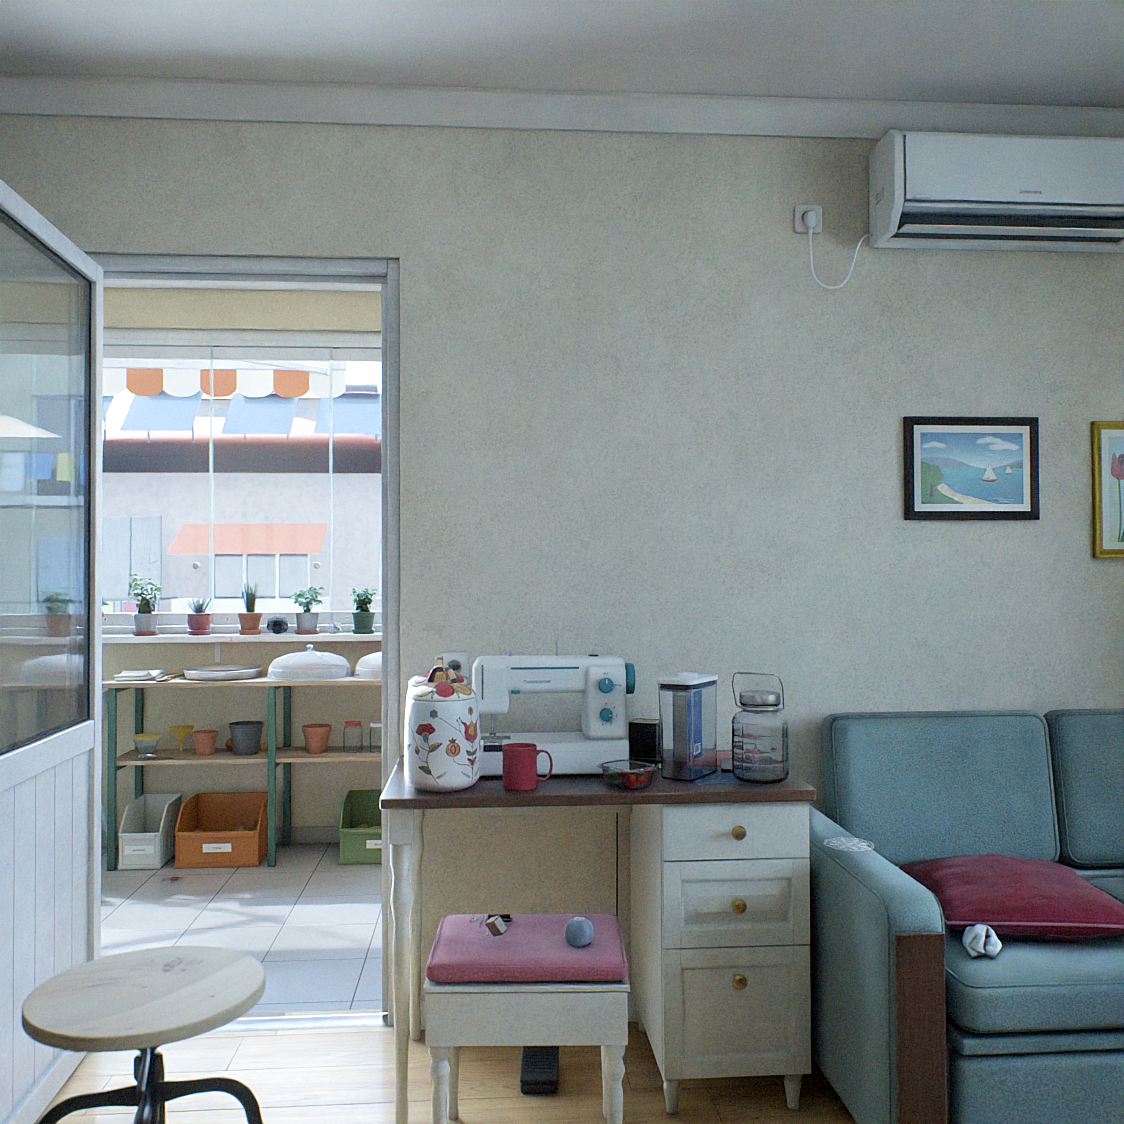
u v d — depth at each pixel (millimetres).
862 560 2940
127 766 4712
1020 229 2808
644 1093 2465
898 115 2916
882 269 2960
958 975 2065
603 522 2886
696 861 2341
